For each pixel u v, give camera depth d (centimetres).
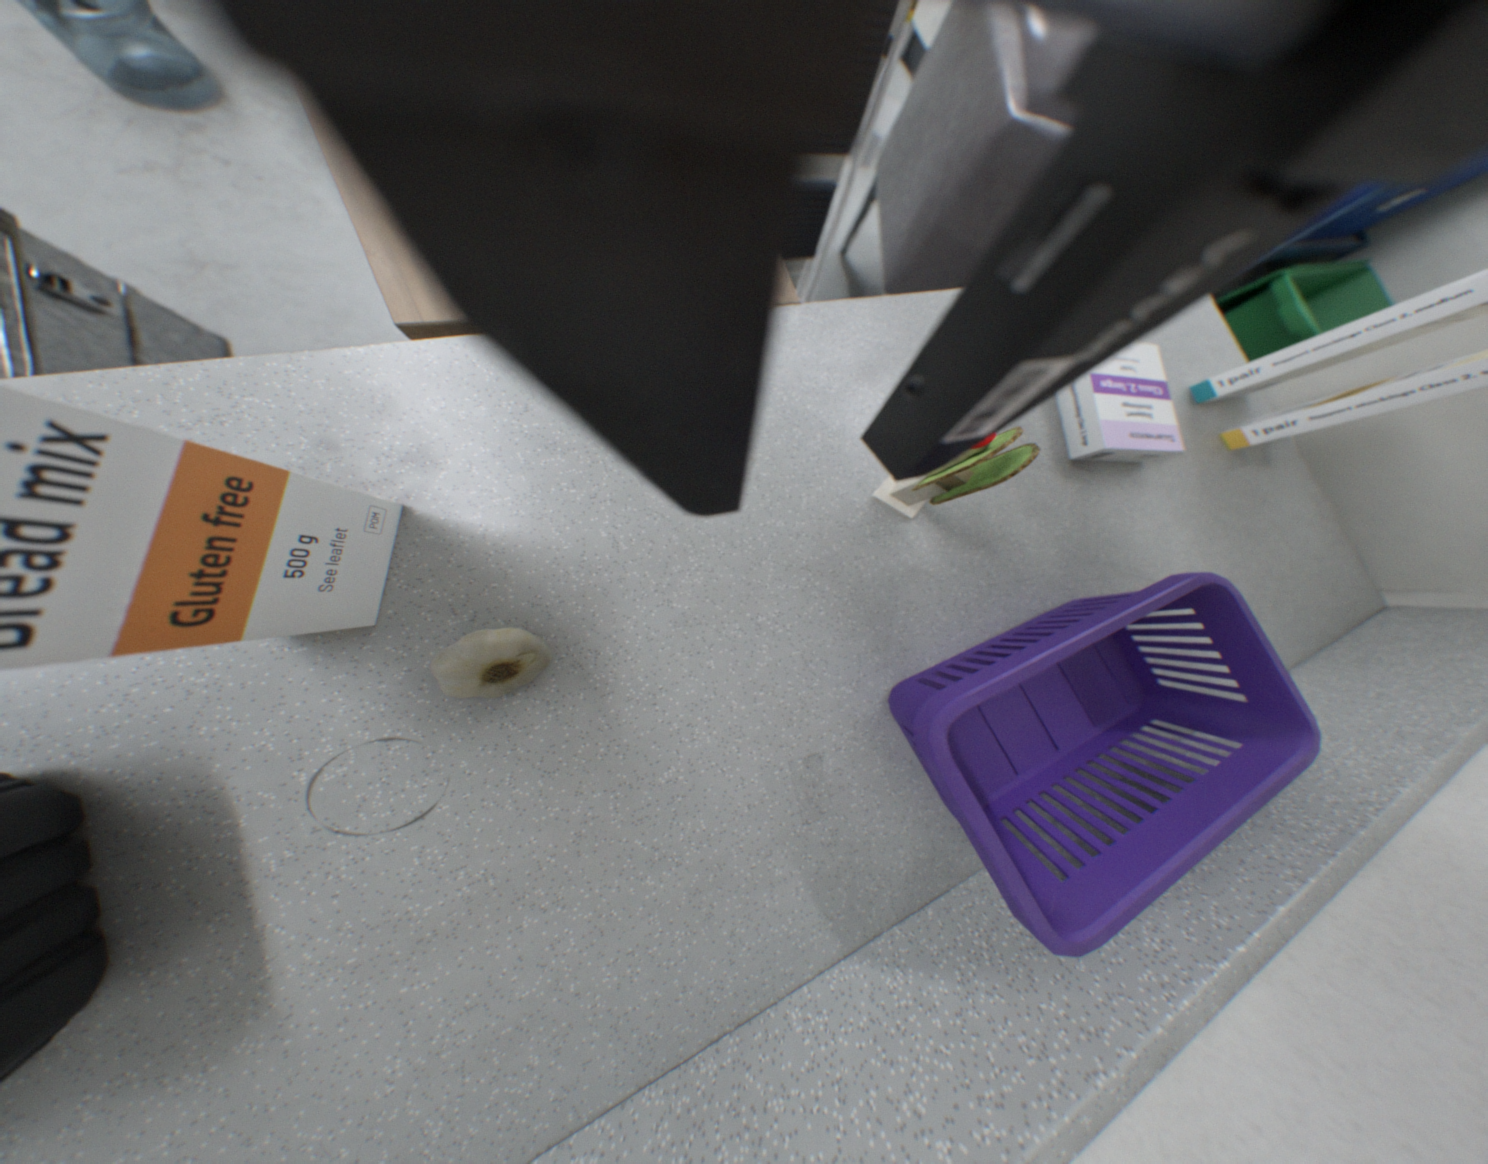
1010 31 71.5
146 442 9.9
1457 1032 13.8
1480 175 103.8
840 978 19.9
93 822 15.0
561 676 19.7
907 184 97.3
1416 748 23.1
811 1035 18.0
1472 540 37.5
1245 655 22.9
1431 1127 12.2
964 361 7.1
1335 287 124.7
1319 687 30.3
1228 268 5.4
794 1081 16.6
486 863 17.8
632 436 5.2
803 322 26.8
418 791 17.6
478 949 17.2
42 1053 13.9
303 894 16.2
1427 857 18.9
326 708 17.3
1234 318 118.0
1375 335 26.7
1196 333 37.9
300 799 16.6
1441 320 25.4
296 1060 15.3
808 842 21.4
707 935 19.5
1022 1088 14.5
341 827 16.8
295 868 16.2
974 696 16.9
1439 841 19.4
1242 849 20.4
